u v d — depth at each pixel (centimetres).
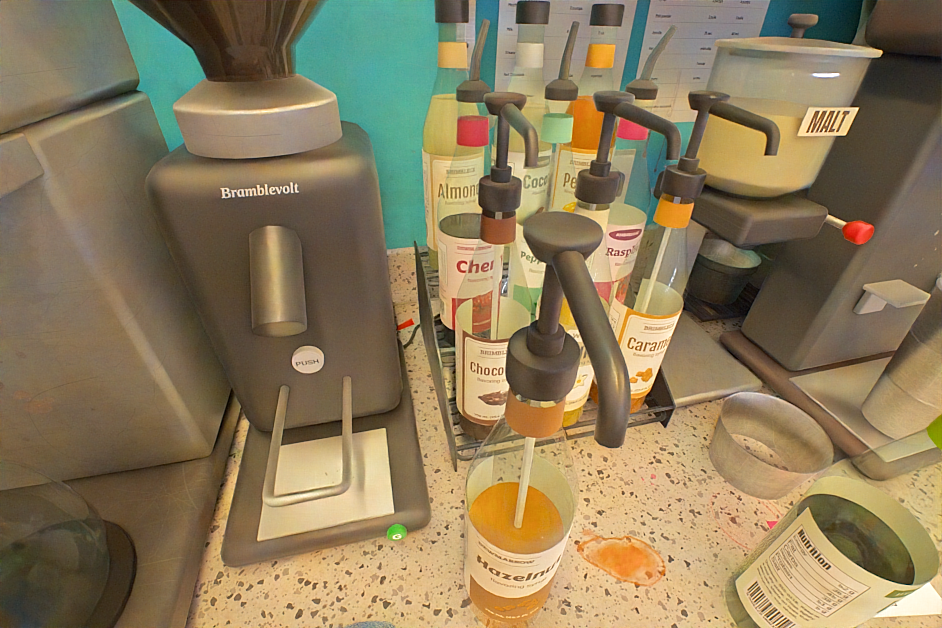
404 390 50.3
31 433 34.4
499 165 31.1
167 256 37.5
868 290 45.5
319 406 42.4
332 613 34.3
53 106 25.2
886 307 49.8
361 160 30.8
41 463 36.5
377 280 35.9
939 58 35.0
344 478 31.8
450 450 47.0
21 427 33.8
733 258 73.8
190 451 39.9
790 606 28.1
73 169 26.4
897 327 53.3
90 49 29.3
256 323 28.2
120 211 31.1
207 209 28.8
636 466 46.3
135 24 44.8
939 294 38.6
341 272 34.2
